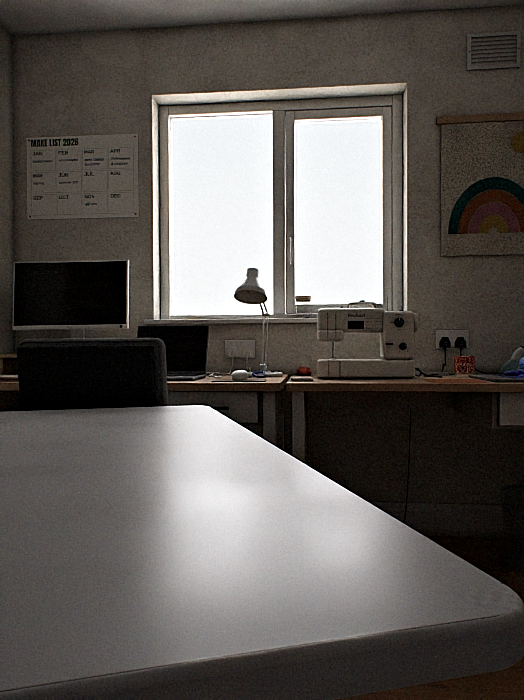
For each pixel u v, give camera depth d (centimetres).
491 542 249.1
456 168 255.5
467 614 31.0
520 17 254.1
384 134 271.9
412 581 35.3
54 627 29.8
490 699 139.4
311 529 45.2
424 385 196.6
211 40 267.5
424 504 258.9
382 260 272.6
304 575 36.2
